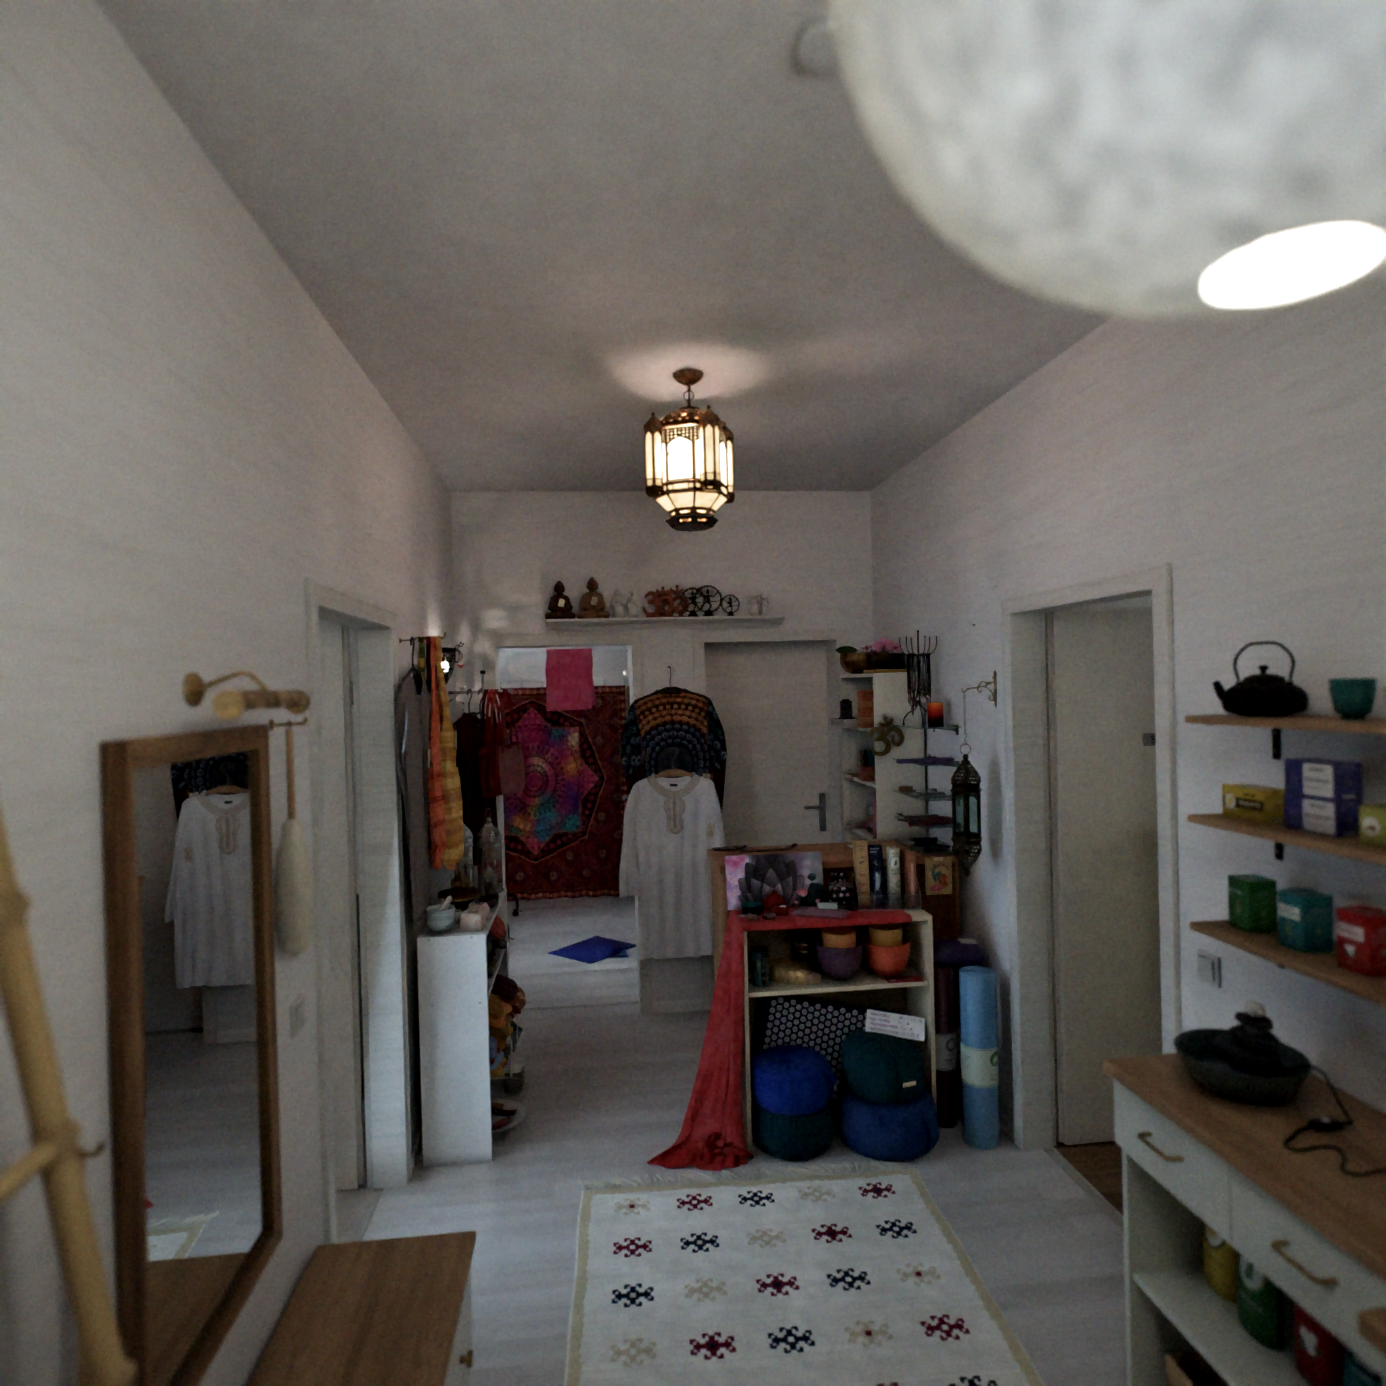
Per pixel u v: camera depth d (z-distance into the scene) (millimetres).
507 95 1593
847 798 4757
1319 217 465
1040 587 3114
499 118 1656
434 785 3625
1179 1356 2001
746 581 4895
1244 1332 1845
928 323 2659
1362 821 1672
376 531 3056
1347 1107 1801
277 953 2015
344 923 3173
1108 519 2695
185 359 1631
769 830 5124
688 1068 4127
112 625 1359
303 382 2308
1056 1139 3358
